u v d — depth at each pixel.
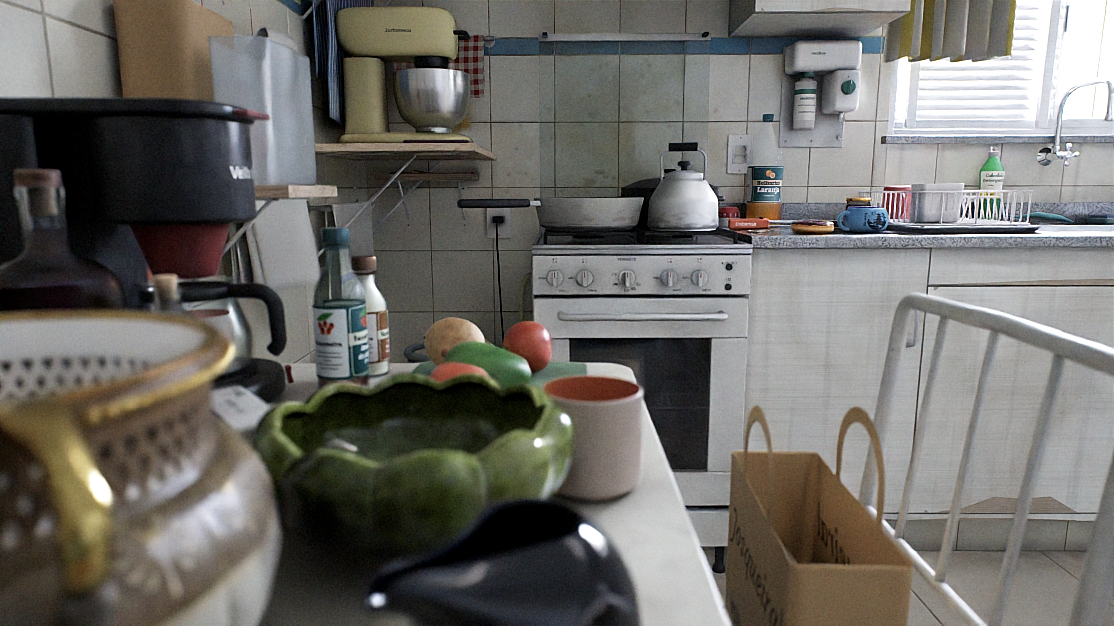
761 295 1.791
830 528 0.804
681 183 1.739
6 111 0.642
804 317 1.801
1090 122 2.234
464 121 2.218
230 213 0.710
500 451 0.405
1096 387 1.829
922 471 1.872
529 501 0.323
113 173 0.665
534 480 0.412
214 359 0.285
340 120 1.884
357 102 1.825
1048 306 1.792
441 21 1.787
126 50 0.960
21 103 0.640
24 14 0.818
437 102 1.792
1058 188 2.246
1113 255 1.769
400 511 0.377
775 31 2.096
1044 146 2.224
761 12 1.877
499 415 0.561
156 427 0.252
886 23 1.999
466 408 0.573
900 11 1.871
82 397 0.219
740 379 1.722
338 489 0.376
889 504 1.889
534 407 0.502
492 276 2.305
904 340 0.845
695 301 1.689
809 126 2.128
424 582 0.251
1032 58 2.233
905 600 0.599
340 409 0.545
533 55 2.185
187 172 0.674
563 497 0.545
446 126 1.856
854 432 1.854
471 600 0.257
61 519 0.193
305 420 0.515
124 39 0.958
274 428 0.434
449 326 0.850
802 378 1.829
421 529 0.380
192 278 0.731
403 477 0.377
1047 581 1.823
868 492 0.879
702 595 0.413
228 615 0.263
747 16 1.942
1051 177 2.240
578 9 2.160
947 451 1.862
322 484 0.376
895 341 0.846
